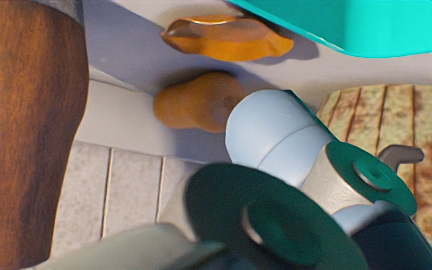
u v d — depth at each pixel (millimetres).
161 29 434
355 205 85
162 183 704
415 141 500
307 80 551
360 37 208
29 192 321
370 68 491
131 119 657
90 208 629
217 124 528
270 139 98
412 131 506
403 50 201
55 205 351
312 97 623
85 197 625
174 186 718
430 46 194
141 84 630
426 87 528
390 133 511
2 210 309
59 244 599
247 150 101
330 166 88
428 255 78
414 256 77
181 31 425
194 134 727
